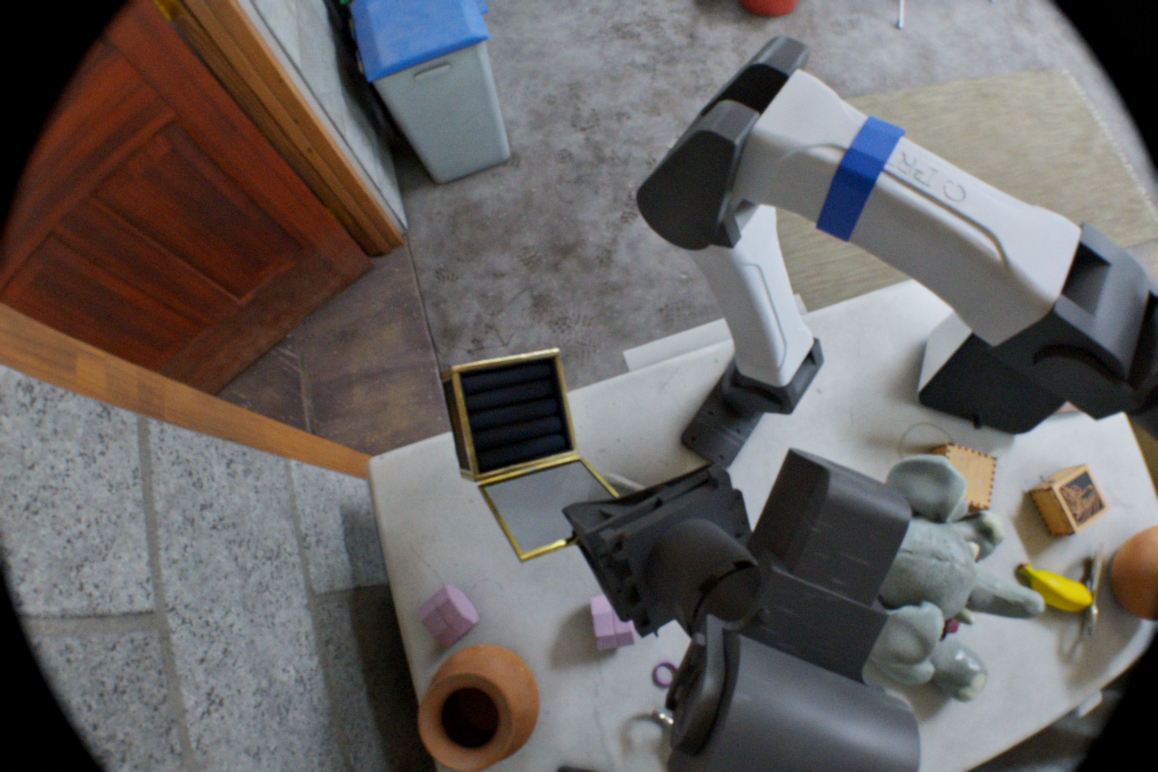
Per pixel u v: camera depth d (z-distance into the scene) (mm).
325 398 1636
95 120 847
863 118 274
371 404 1620
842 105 275
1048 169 1672
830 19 1917
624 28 1963
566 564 636
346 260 1632
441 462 680
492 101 1553
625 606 323
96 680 298
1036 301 240
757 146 277
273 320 1605
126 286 1174
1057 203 1635
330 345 1685
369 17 1363
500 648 564
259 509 557
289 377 1668
